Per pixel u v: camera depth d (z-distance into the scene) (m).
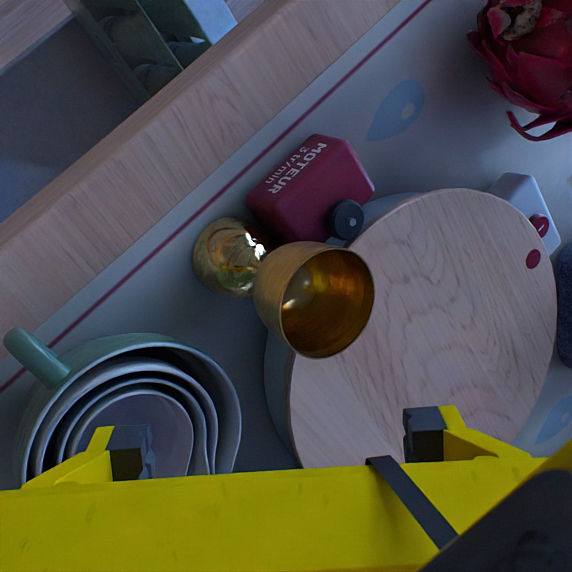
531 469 0.182
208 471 0.383
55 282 0.390
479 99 0.503
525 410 0.533
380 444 0.471
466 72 0.491
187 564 0.157
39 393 0.346
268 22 0.415
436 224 0.449
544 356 0.529
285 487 0.180
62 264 0.390
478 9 0.483
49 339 0.396
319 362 0.430
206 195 0.420
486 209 0.466
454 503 0.171
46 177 0.883
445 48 0.478
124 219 0.400
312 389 0.433
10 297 0.381
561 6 0.424
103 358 0.342
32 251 0.381
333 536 0.163
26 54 0.842
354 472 0.184
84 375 0.352
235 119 0.418
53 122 0.871
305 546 0.160
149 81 0.859
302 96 0.435
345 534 0.163
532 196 0.510
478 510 0.168
